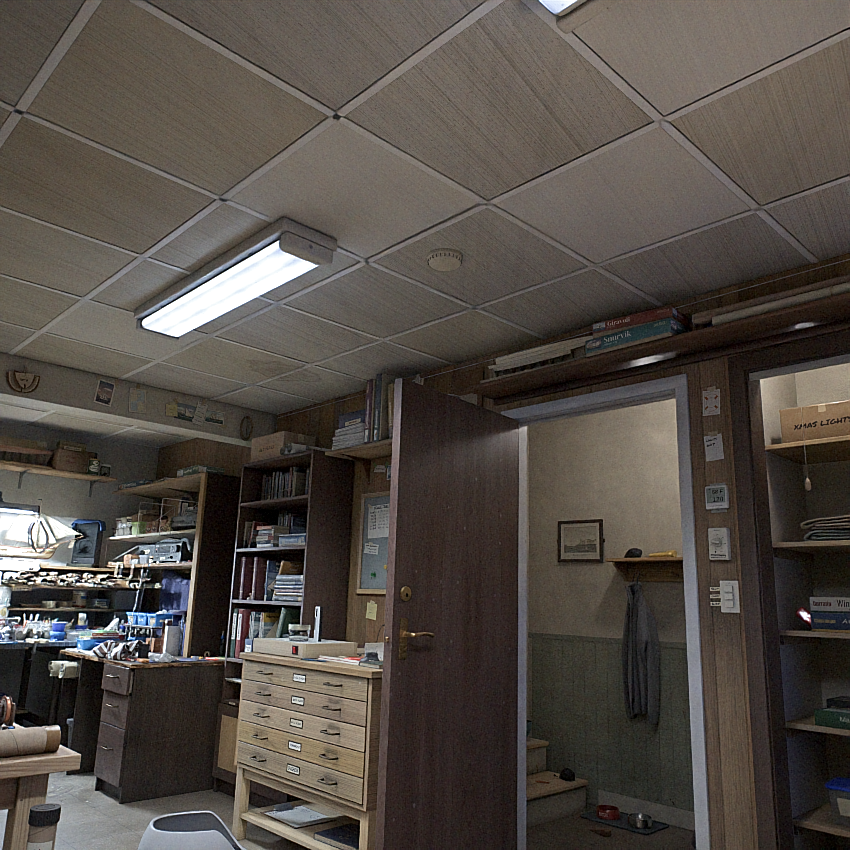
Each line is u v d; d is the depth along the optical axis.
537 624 4.886
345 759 3.026
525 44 1.692
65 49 1.753
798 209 2.344
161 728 4.261
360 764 2.956
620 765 4.281
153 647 5.042
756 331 2.705
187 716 4.377
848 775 2.998
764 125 1.945
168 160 2.193
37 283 3.113
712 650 2.711
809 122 1.927
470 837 2.935
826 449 2.996
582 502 4.802
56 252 2.820
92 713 4.794
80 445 5.903
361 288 3.053
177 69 1.812
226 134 2.061
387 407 3.990
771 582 2.686
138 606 5.863
